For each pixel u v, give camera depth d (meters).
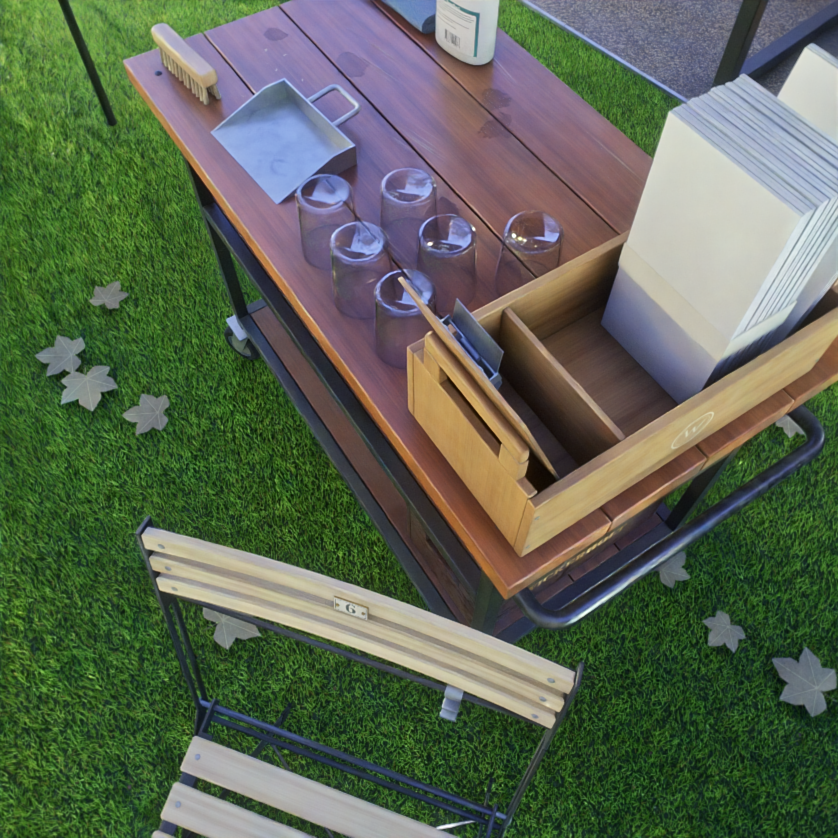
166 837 0.904
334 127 1.066
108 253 2.016
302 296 0.953
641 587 1.548
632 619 1.524
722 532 1.614
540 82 1.167
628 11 2.553
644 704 1.442
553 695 0.655
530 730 1.418
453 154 1.085
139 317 1.904
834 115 0.714
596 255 0.829
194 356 1.833
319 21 1.246
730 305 0.712
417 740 1.400
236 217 1.024
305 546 1.601
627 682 1.462
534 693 0.663
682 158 0.675
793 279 0.707
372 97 1.149
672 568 1.560
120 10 2.568
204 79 1.098
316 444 1.725
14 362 1.829
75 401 1.773
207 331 1.879
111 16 2.551
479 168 1.071
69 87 2.348
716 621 1.505
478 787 1.367
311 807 0.908
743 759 1.394
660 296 0.793
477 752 1.398
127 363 1.837
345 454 1.502
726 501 0.937
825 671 1.457
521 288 0.805
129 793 1.363
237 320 1.695
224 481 1.676
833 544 1.601
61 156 2.195
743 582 1.563
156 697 1.440
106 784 1.366
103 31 2.498
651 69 2.396
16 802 1.350
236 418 1.759
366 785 1.363
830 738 1.412
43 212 2.087
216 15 2.554
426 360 0.735
